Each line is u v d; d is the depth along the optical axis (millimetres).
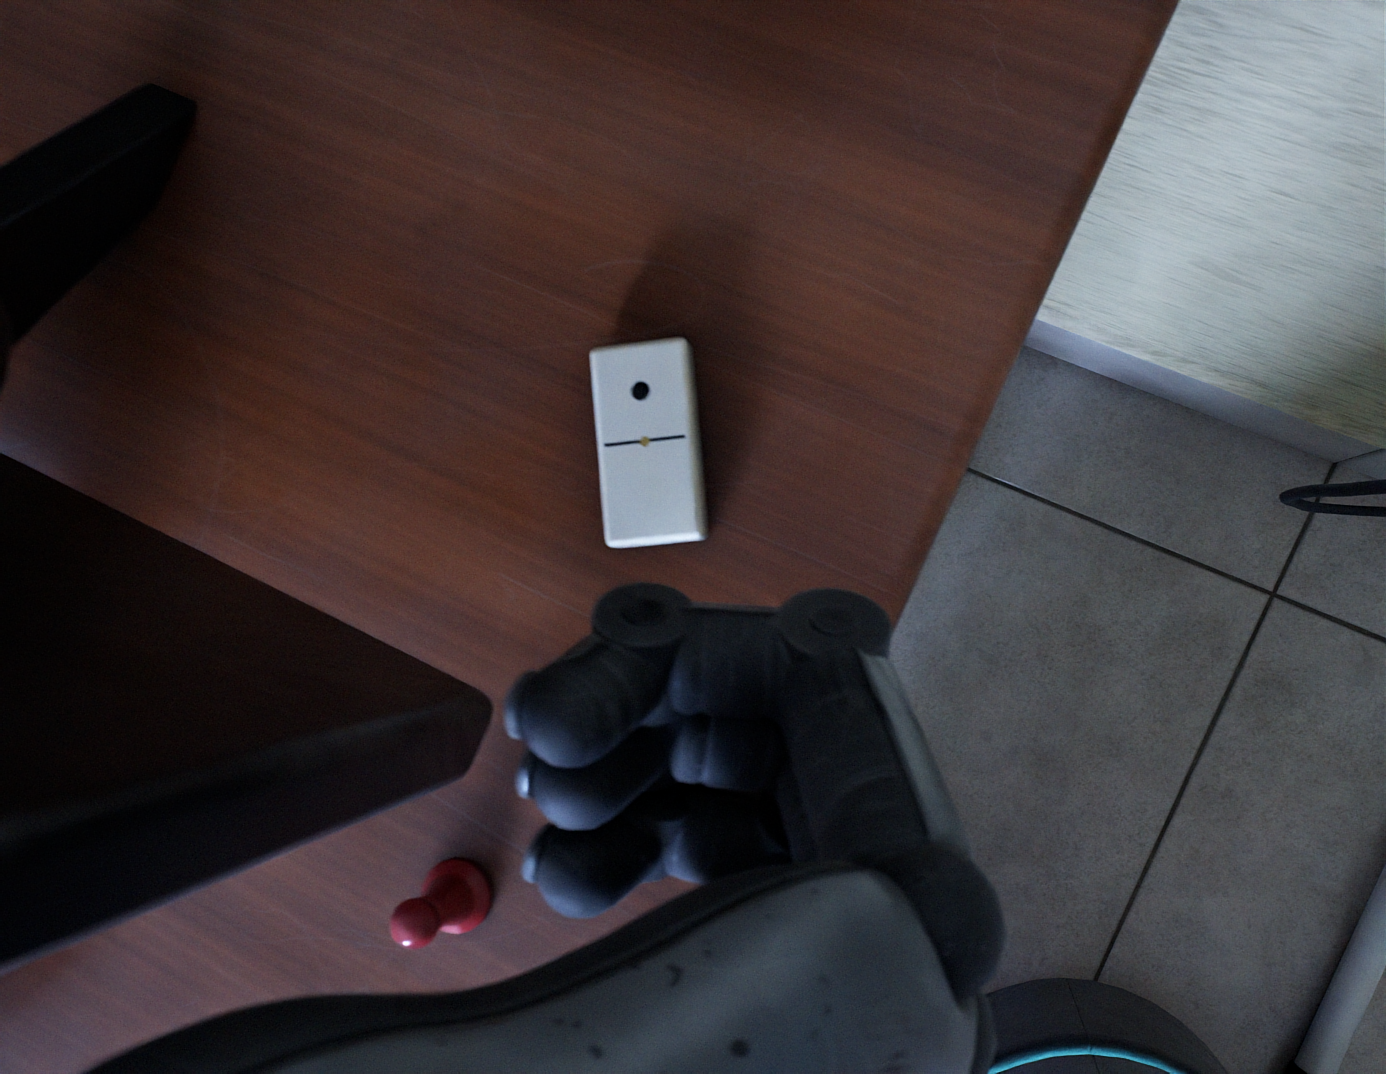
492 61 298
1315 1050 827
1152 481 885
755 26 284
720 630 168
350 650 226
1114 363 843
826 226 279
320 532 302
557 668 163
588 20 293
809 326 278
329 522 301
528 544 290
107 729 144
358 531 300
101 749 137
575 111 293
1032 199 269
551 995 113
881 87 277
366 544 299
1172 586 879
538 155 294
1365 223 483
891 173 276
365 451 300
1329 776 853
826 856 143
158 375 313
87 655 165
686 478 273
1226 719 868
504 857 288
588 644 167
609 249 289
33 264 286
